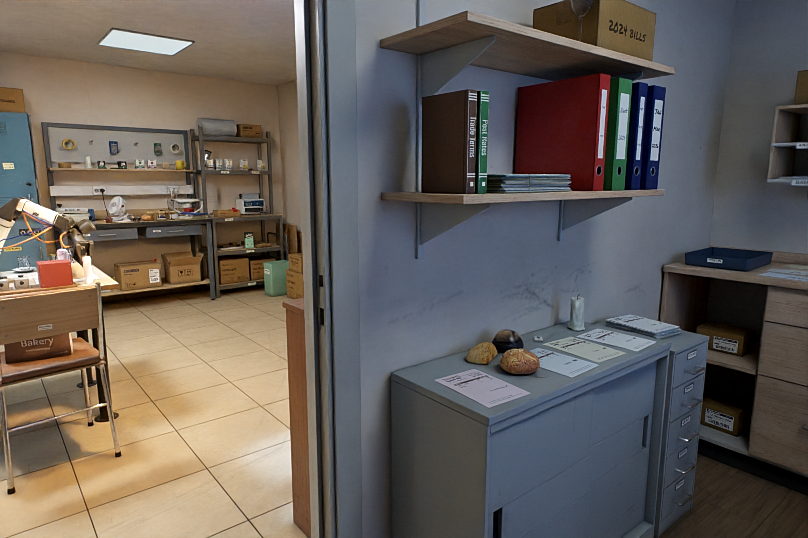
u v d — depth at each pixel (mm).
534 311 1885
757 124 2548
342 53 1247
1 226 2637
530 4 1656
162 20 3729
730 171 2658
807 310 2048
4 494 2162
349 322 1363
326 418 1387
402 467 1477
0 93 4435
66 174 5107
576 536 1542
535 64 1518
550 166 1589
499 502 1281
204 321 4736
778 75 2465
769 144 2519
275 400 3056
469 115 1197
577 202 1844
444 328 1606
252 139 5891
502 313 1773
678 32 2266
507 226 1729
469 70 1529
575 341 1745
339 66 1246
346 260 1332
